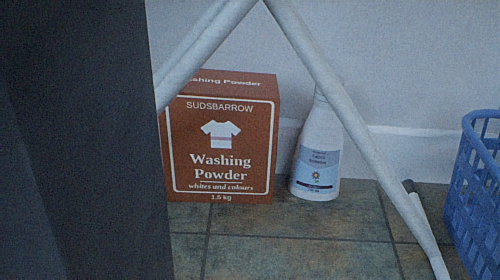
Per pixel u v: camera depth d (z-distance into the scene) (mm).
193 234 823
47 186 170
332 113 825
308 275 784
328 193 929
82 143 187
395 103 917
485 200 760
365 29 820
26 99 150
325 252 830
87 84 183
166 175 839
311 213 906
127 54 210
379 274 806
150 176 260
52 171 171
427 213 951
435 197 995
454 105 929
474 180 797
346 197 958
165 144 798
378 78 881
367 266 817
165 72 643
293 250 824
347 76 874
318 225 882
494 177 714
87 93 184
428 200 984
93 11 178
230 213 877
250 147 820
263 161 842
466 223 833
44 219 177
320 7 792
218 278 756
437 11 809
